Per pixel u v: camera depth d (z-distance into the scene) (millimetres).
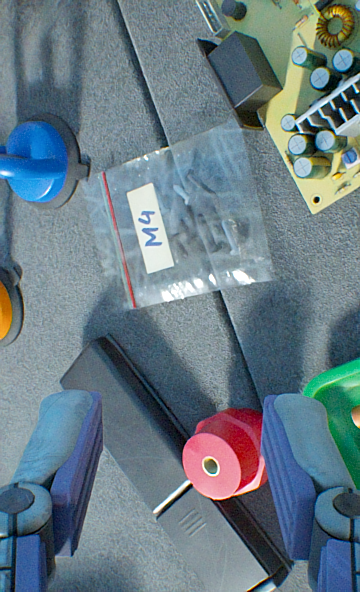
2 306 407
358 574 93
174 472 336
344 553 96
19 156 358
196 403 345
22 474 113
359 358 271
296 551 114
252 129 285
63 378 373
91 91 352
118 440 355
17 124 390
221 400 335
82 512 119
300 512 110
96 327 379
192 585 368
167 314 347
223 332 328
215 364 334
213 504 325
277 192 297
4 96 392
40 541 103
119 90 341
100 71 346
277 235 301
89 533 413
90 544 414
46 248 393
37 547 96
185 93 317
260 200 303
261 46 287
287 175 293
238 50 272
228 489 292
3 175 329
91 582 420
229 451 288
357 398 288
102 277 370
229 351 327
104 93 347
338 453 123
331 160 277
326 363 297
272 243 303
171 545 373
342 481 113
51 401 135
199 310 334
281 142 289
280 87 282
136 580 395
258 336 316
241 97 274
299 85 280
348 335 289
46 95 372
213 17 295
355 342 287
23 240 404
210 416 316
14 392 434
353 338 287
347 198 279
